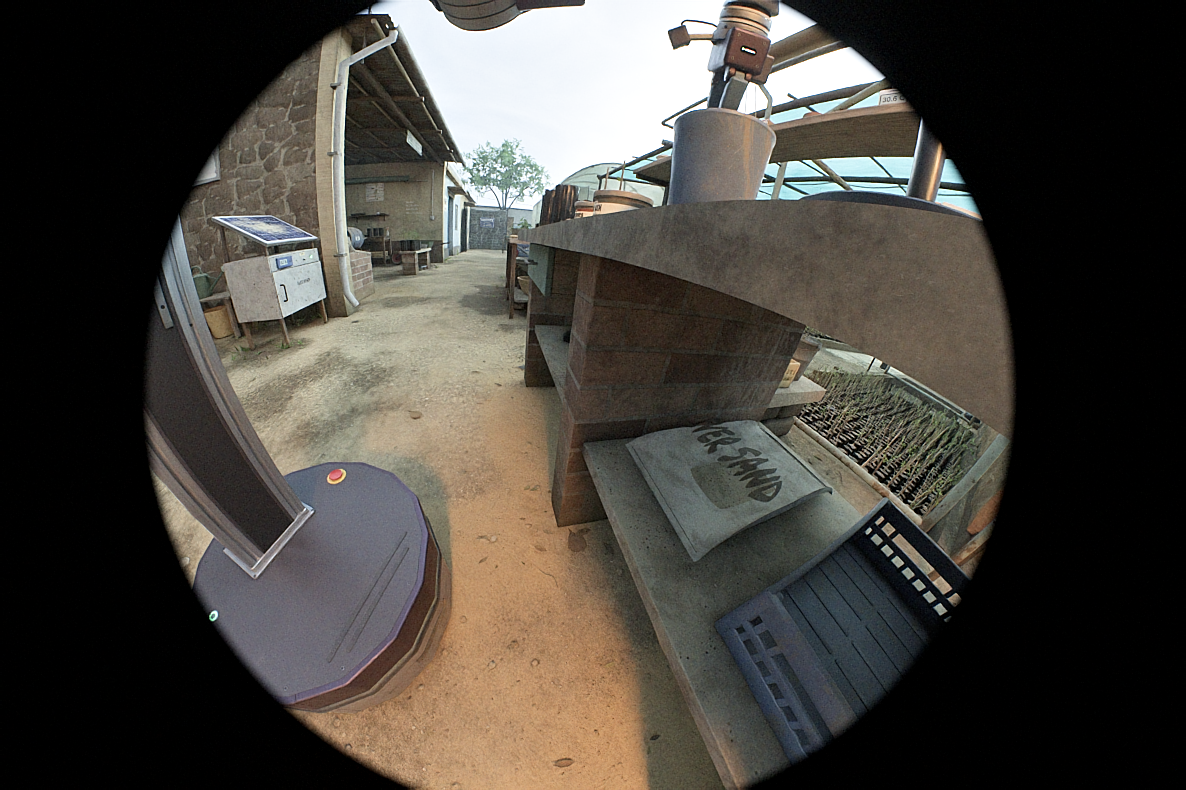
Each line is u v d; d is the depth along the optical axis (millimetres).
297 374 1245
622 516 444
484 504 813
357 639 262
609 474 528
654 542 403
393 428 1035
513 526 759
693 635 275
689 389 612
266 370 1217
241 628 192
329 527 402
